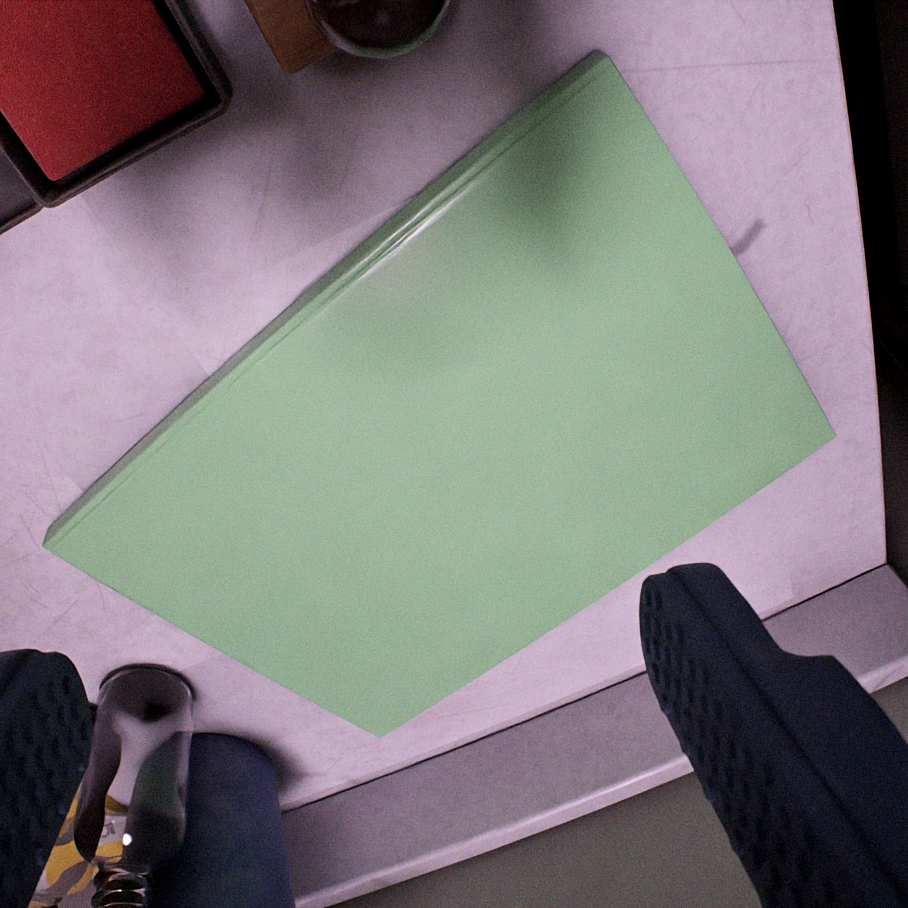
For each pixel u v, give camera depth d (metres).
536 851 0.338
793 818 0.069
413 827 0.349
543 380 0.247
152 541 0.256
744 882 0.295
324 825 0.367
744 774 0.080
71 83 0.170
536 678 0.352
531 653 0.341
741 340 0.251
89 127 0.176
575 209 0.215
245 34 0.183
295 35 0.168
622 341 0.244
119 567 0.259
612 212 0.218
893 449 0.421
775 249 0.246
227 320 0.227
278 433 0.240
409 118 0.203
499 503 0.273
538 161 0.206
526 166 0.206
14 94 0.168
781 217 0.239
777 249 0.246
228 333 0.229
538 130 0.201
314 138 0.201
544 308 0.232
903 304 0.410
